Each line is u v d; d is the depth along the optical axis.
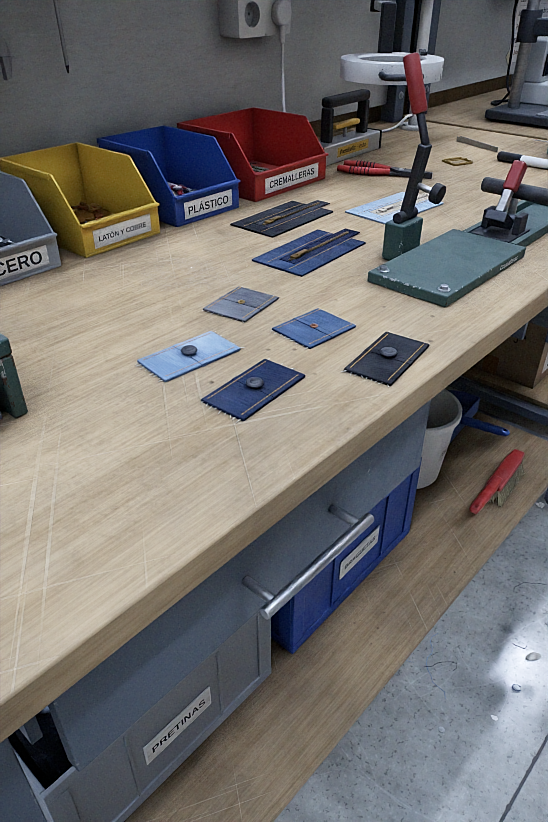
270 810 0.937
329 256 0.845
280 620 1.113
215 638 0.548
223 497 0.467
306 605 1.110
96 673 0.439
